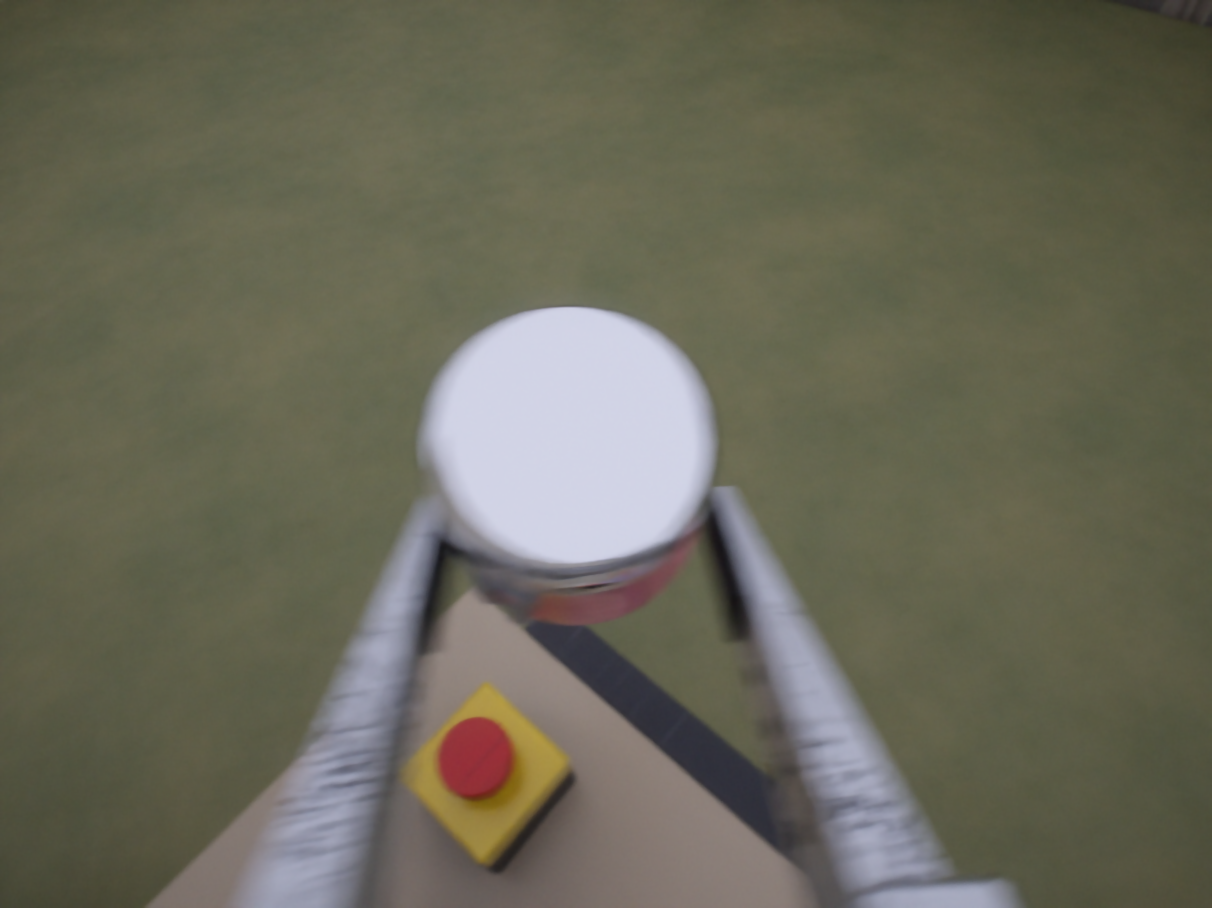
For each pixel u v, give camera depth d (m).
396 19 3.017
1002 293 1.888
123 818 1.254
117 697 1.382
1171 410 1.641
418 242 2.140
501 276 2.031
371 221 2.213
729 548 0.138
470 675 0.490
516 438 0.127
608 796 0.441
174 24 3.119
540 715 0.472
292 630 1.445
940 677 1.322
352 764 0.094
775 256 2.019
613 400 0.129
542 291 1.986
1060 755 1.233
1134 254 1.948
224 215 2.274
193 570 1.536
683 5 2.947
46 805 1.272
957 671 1.326
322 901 0.079
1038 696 1.292
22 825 1.255
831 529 1.512
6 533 1.617
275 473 1.674
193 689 1.384
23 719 1.366
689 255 2.040
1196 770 1.206
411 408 1.767
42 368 1.919
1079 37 2.640
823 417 1.683
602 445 0.127
